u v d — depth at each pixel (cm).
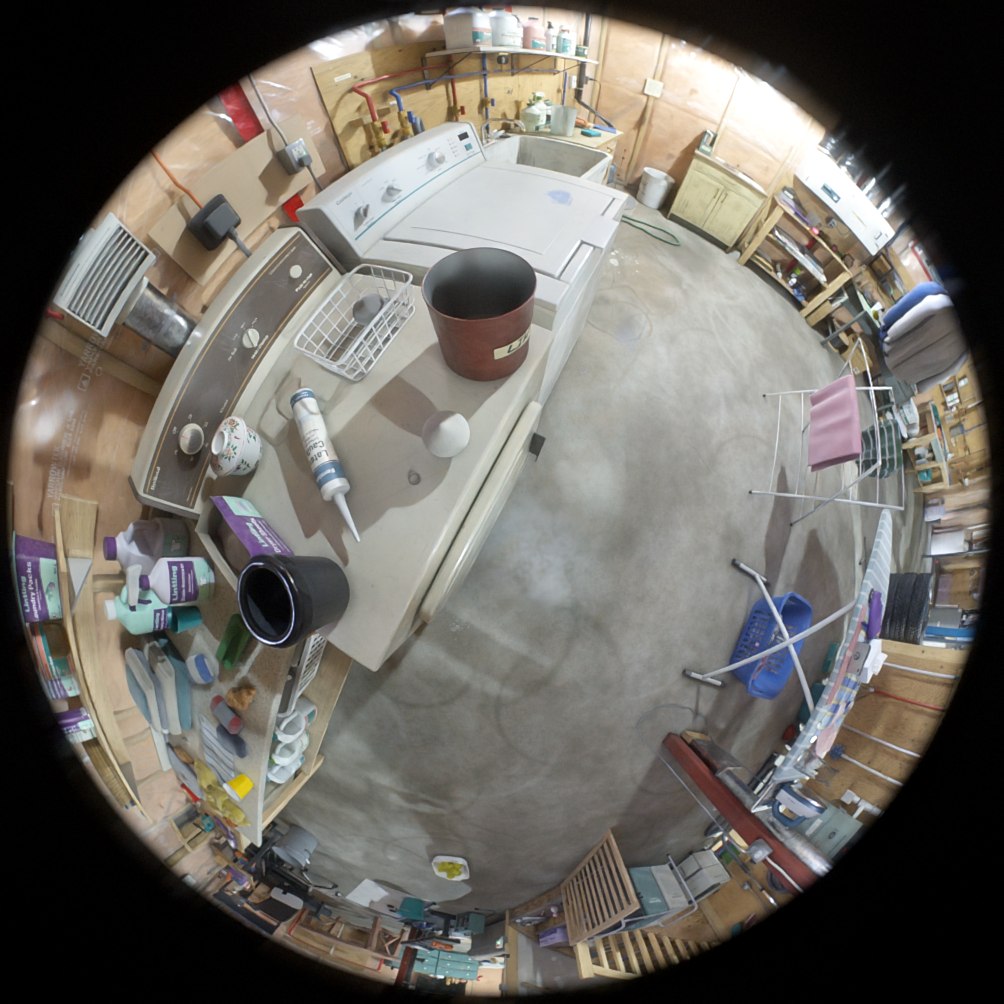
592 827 113.2
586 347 148.1
